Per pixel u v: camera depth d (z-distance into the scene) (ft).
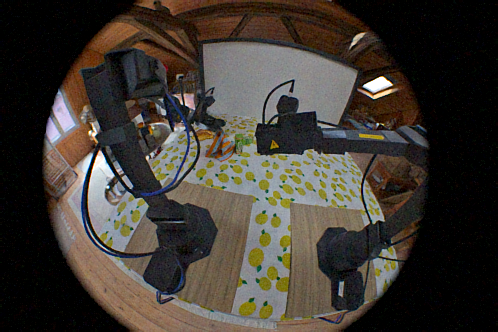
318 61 1.972
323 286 0.696
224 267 0.913
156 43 4.998
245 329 1.396
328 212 1.313
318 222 1.226
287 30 3.635
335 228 1.116
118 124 0.324
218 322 1.522
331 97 2.486
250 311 0.635
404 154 0.228
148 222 1.151
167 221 0.780
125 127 0.349
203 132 2.448
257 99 3.141
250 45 2.126
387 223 0.449
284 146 0.619
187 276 0.816
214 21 3.972
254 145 2.412
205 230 1.146
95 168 4.841
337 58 1.689
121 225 1.082
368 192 1.560
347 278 0.592
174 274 0.711
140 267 0.777
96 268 1.658
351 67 1.712
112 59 0.191
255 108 3.346
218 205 1.401
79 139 5.055
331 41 3.525
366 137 0.350
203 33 4.966
